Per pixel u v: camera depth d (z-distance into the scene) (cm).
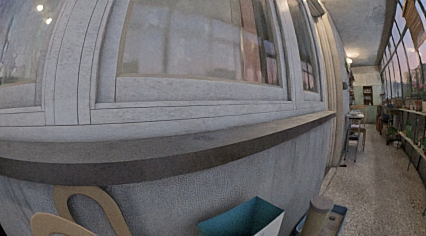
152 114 25.3
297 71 57.5
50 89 13.0
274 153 38.9
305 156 54.2
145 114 24.5
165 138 25.1
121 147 18.5
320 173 76.8
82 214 11.9
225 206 29.1
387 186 51.1
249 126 37.3
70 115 15.9
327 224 54.9
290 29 56.9
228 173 29.3
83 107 17.7
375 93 311.0
